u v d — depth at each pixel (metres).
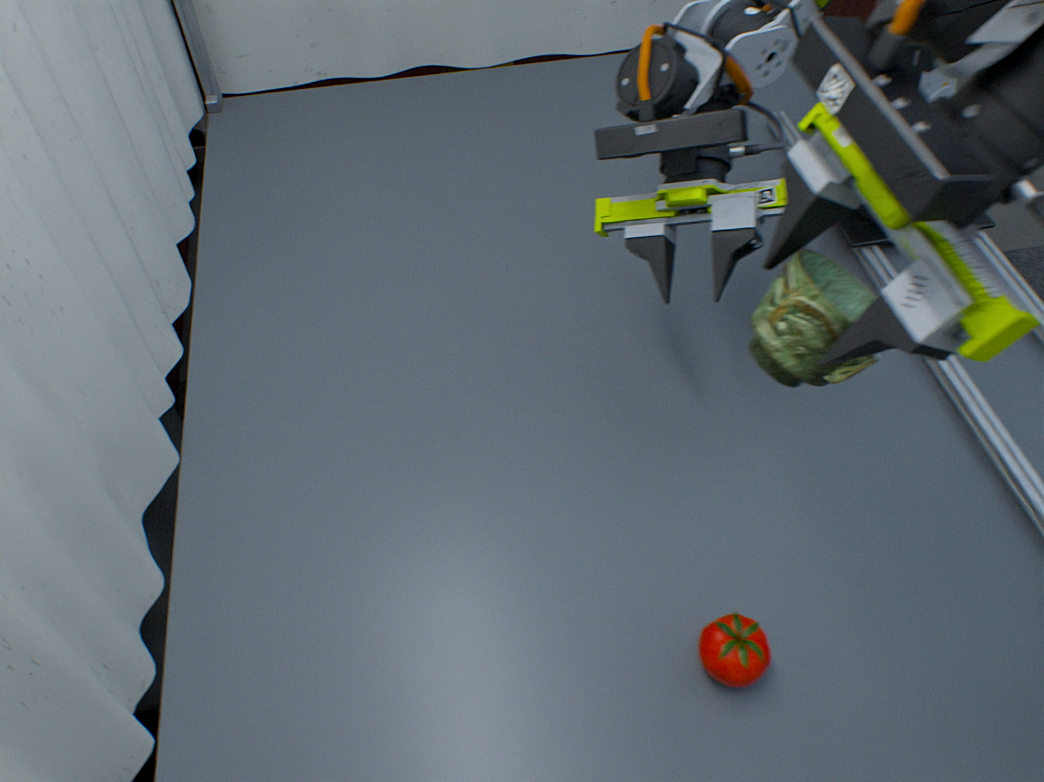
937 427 0.859
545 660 0.708
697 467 0.831
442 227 1.067
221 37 1.205
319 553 0.775
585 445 0.849
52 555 0.560
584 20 1.290
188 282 0.994
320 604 0.743
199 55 1.194
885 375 0.904
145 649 0.703
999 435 0.831
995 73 0.409
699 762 0.655
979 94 0.414
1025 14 0.367
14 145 0.633
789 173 0.516
